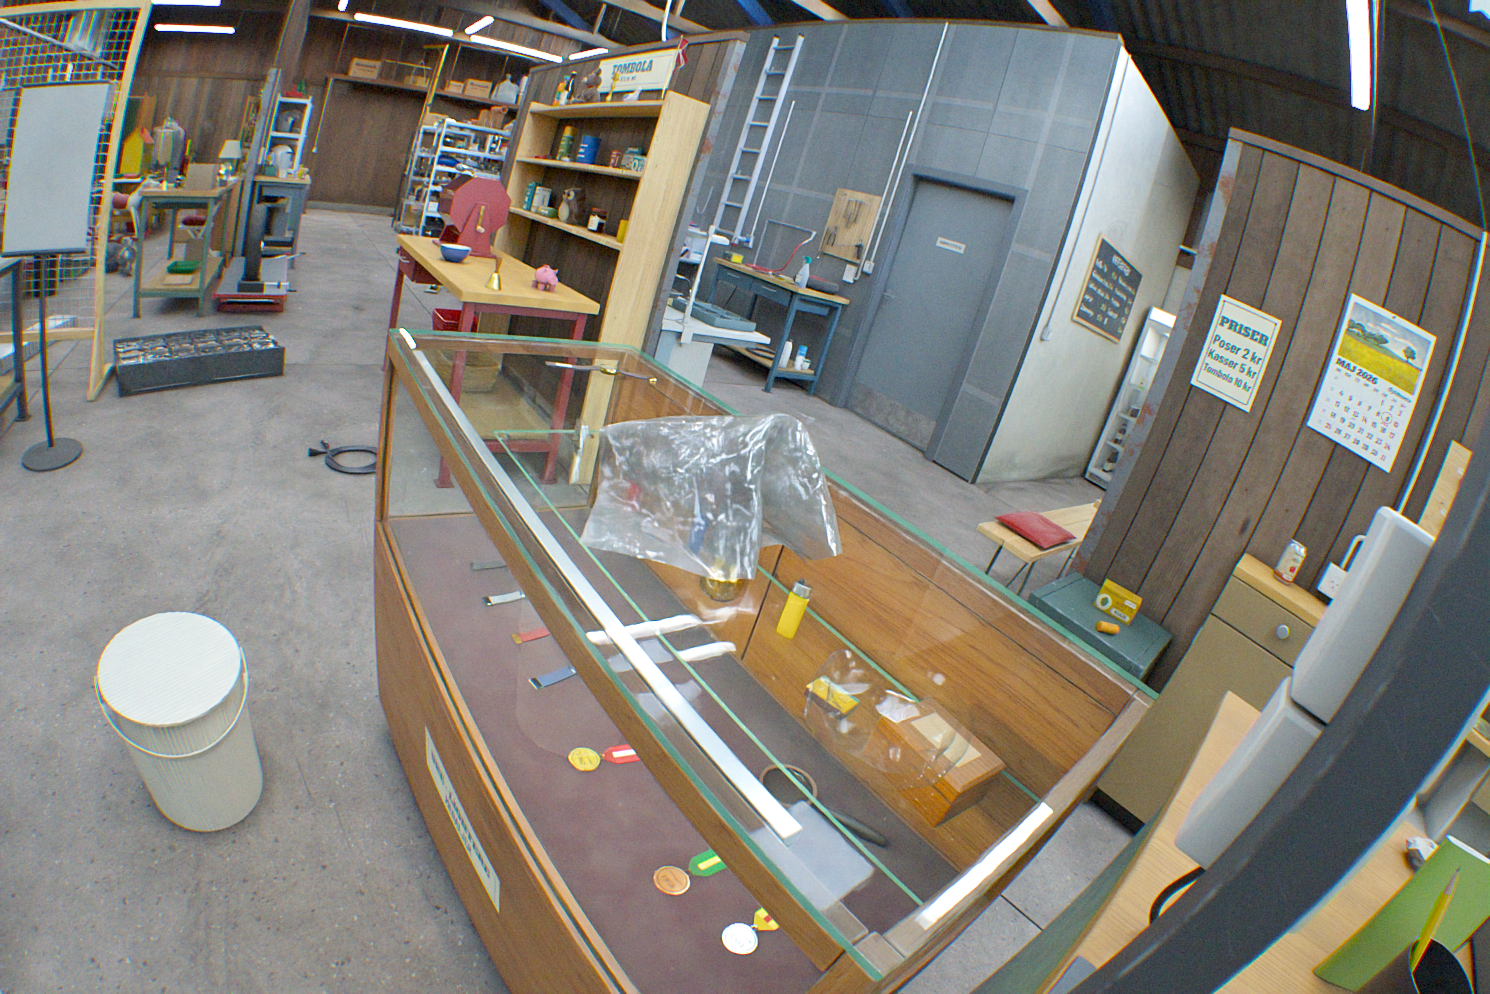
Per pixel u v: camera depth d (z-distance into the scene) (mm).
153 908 633
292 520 1847
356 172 10325
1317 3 2607
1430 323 1048
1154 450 1767
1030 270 4083
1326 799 143
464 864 841
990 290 4321
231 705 856
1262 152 1367
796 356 5432
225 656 900
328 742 1186
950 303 4706
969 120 4283
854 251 5203
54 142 1048
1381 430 1204
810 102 5462
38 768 679
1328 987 228
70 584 1126
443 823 908
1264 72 3641
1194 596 1674
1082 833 1578
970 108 4260
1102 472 5885
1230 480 1583
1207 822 206
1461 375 987
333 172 10015
